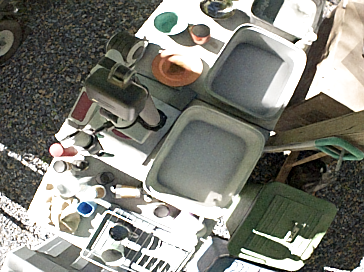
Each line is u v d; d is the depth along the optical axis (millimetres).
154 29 1206
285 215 1207
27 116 1910
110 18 2019
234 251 1193
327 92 874
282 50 1098
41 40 1996
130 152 1118
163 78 1142
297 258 1172
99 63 567
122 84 415
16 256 942
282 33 1096
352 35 908
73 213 1052
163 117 941
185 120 1060
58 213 1039
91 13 2023
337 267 1723
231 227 1449
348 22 917
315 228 1190
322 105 1015
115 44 558
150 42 1197
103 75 427
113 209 1096
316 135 732
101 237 1078
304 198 1224
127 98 416
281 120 1500
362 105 867
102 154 785
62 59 1967
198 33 1196
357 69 887
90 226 1089
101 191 1050
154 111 723
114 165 1125
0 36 1704
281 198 1219
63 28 2007
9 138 1892
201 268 1405
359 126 513
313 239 1192
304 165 1667
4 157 1871
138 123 947
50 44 1988
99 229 1083
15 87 1949
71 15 2026
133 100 417
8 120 1917
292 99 1243
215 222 1090
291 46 1046
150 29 1206
